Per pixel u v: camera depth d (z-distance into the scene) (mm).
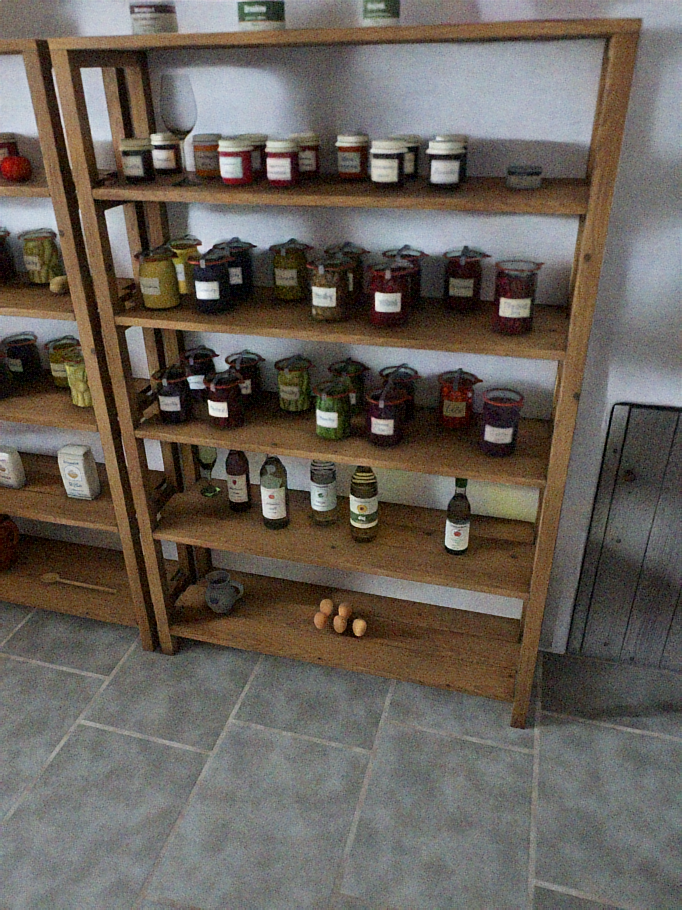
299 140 1635
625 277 1703
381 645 2181
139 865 1713
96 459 2459
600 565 2105
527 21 1230
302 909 1618
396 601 2358
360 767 1942
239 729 2060
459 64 1587
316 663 2145
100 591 2431
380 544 2005
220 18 1678
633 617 2160
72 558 2599
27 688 2212
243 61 1709
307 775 1923
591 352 1811
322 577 2430
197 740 2029
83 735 2051
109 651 2346
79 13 1762
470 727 2052
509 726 2053
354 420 1939
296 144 1530
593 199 1333
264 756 1978
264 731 2052
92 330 1796
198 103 1786
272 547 2001
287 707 2128
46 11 1782
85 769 1951
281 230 1884
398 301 1595
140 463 1965
